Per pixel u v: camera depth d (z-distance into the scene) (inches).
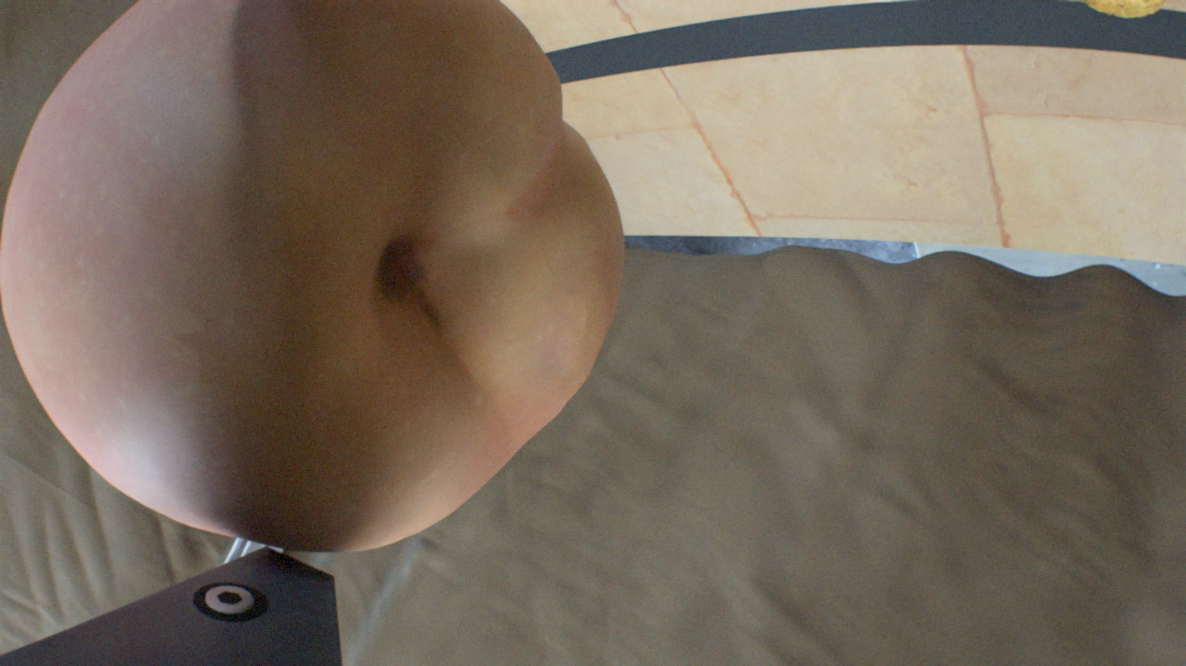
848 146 15.64
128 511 22.25
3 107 17.10
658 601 16.36
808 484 16.28
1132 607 9.70
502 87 2.35
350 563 23.99
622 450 20.20
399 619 20.65
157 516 22.99
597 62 17.29
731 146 17.83
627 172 21.10
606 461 20.37
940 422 14.50
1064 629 10.05
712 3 13.83
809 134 15.99
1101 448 11.51
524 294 2.75
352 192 2.00
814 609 14.00
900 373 15.98
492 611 19.32
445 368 2.67
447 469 2.74
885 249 71.11
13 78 17.24
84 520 21.15
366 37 1.99
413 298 2.76
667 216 22.19
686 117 17.67
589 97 18.73
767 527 16.07
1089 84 9.95
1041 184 12.96
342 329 2.10
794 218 19.15
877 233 17.81
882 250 71.53
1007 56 10.79
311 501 2.33
